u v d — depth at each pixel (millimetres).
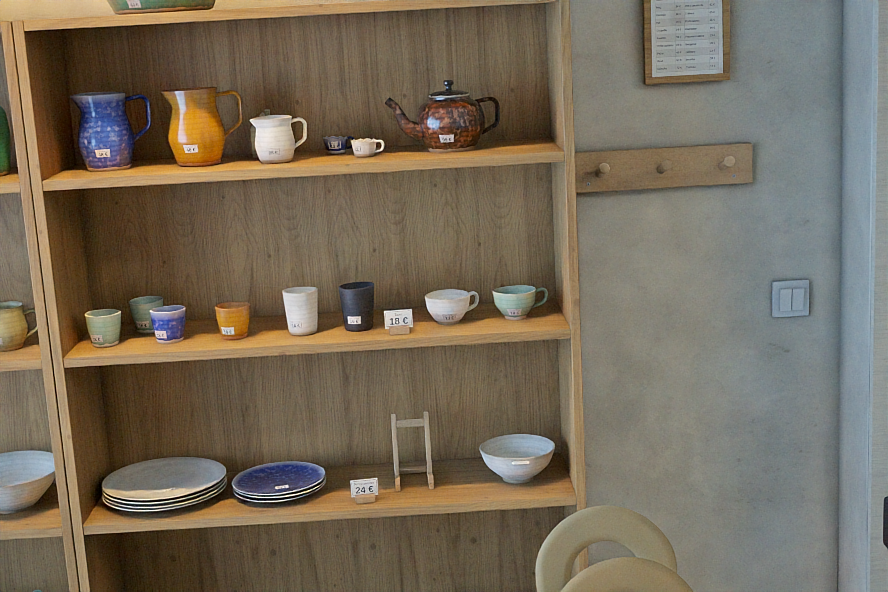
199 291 2889
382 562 3031
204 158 2642
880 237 2684
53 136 2659
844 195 2870
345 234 2870
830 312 2942
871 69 2653
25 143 2544
